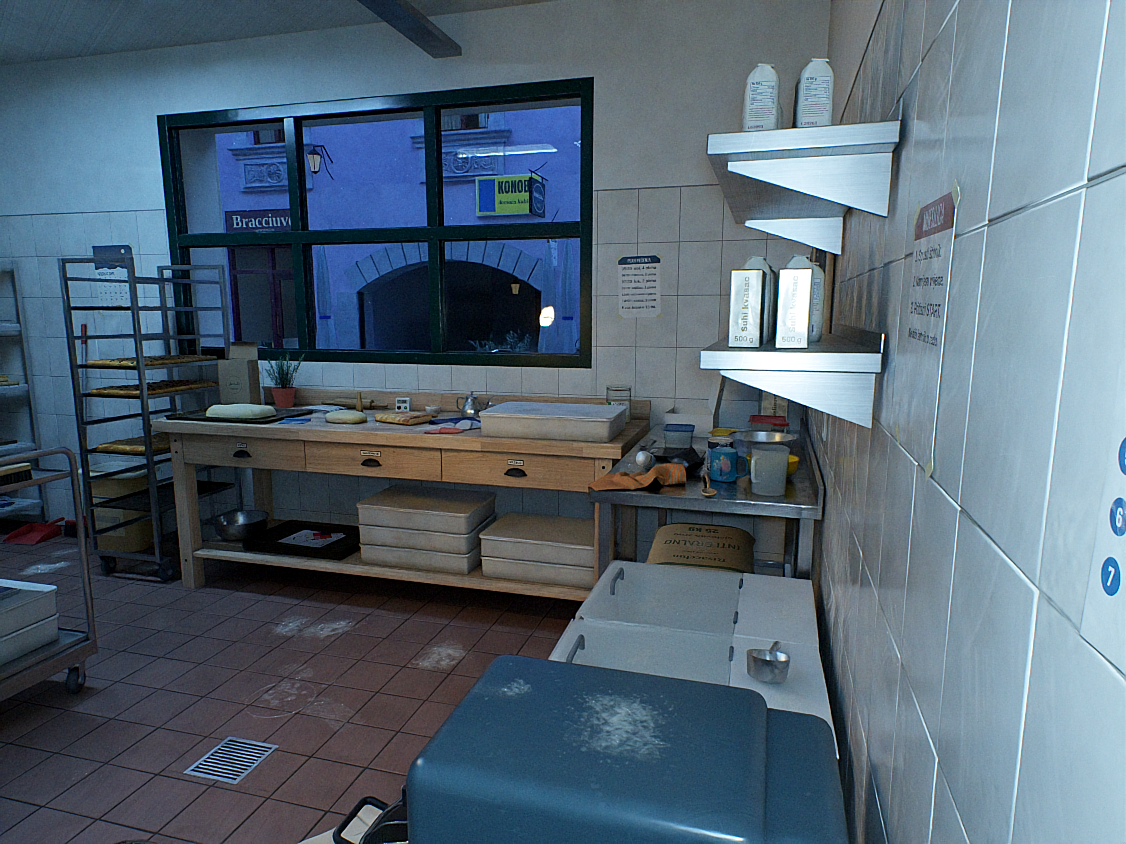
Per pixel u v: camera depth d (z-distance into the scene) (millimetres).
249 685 2774
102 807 2106
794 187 1156
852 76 1904
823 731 1075
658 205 3414
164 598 3611
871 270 1342
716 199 3336
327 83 3793
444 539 3381
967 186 685
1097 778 377
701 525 2919
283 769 2269
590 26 3373
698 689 1147
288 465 3440
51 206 4435
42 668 2563
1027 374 501
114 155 4245
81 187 4349
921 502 814
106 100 4199
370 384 4008
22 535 4601
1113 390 376
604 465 2988
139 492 4113
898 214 1064
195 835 1990
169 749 2377
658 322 3502
